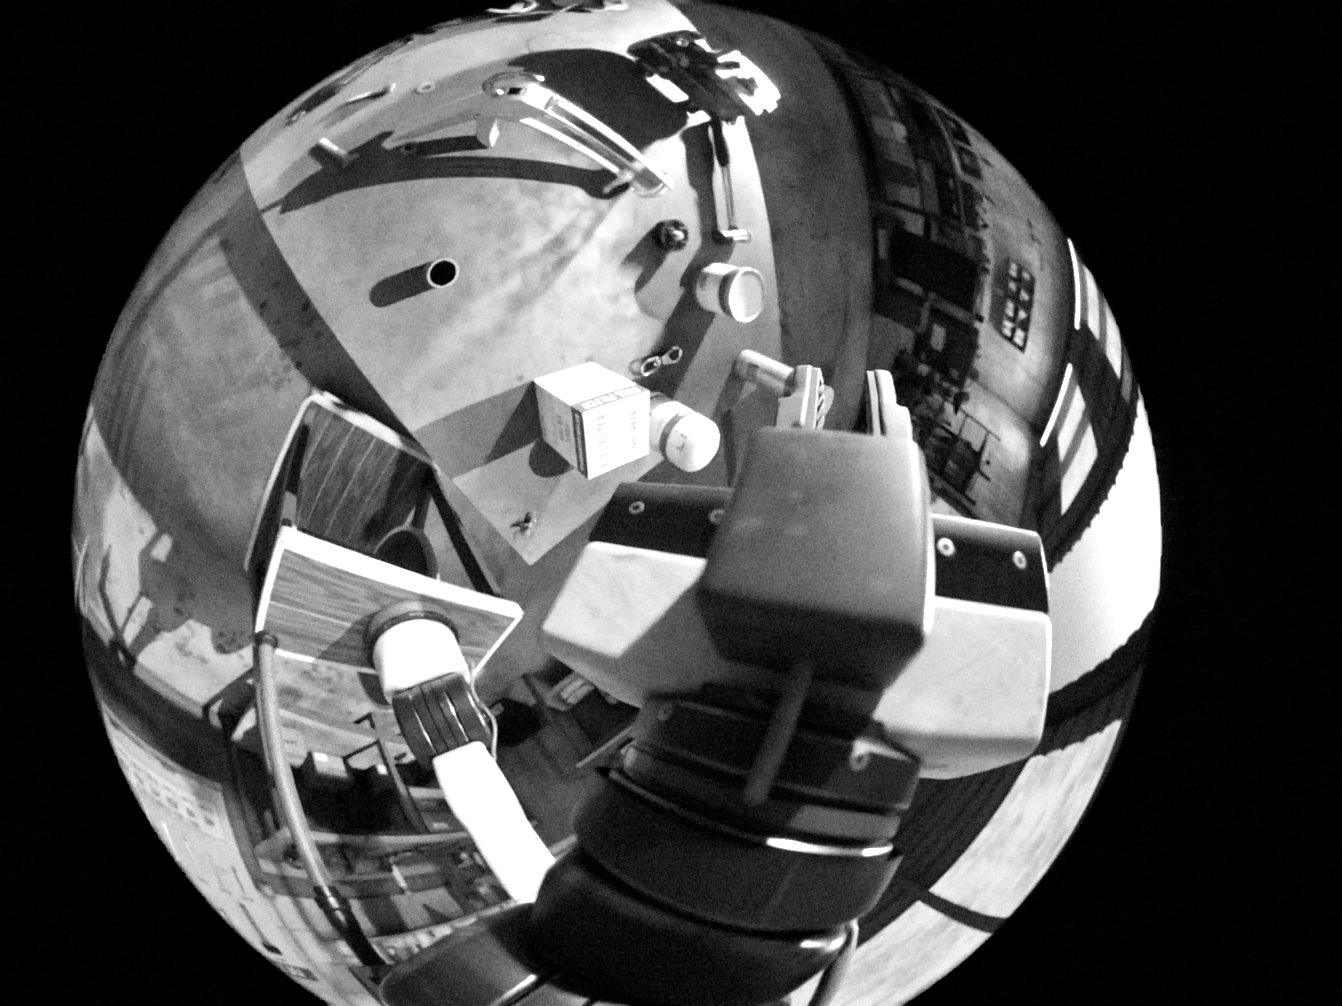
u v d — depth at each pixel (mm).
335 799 1473
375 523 1114
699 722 50
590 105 212
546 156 259
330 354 807
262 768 1069
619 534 89
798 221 1430
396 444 1015
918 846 1103
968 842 674
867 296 2309
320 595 443
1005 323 2154
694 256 471
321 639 480
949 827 994
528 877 299
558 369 486
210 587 806
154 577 520
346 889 891
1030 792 452
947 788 1413
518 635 2259
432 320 342
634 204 364
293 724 1221
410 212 234
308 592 425
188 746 555
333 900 150
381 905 988
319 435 821
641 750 58
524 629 2258
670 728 54
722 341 626
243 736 988
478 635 724
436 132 165
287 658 1245
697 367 633
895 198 1401
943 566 51
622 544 87
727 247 486
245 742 1008
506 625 759
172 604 636
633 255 423
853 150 1060
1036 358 1951
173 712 565
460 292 339
